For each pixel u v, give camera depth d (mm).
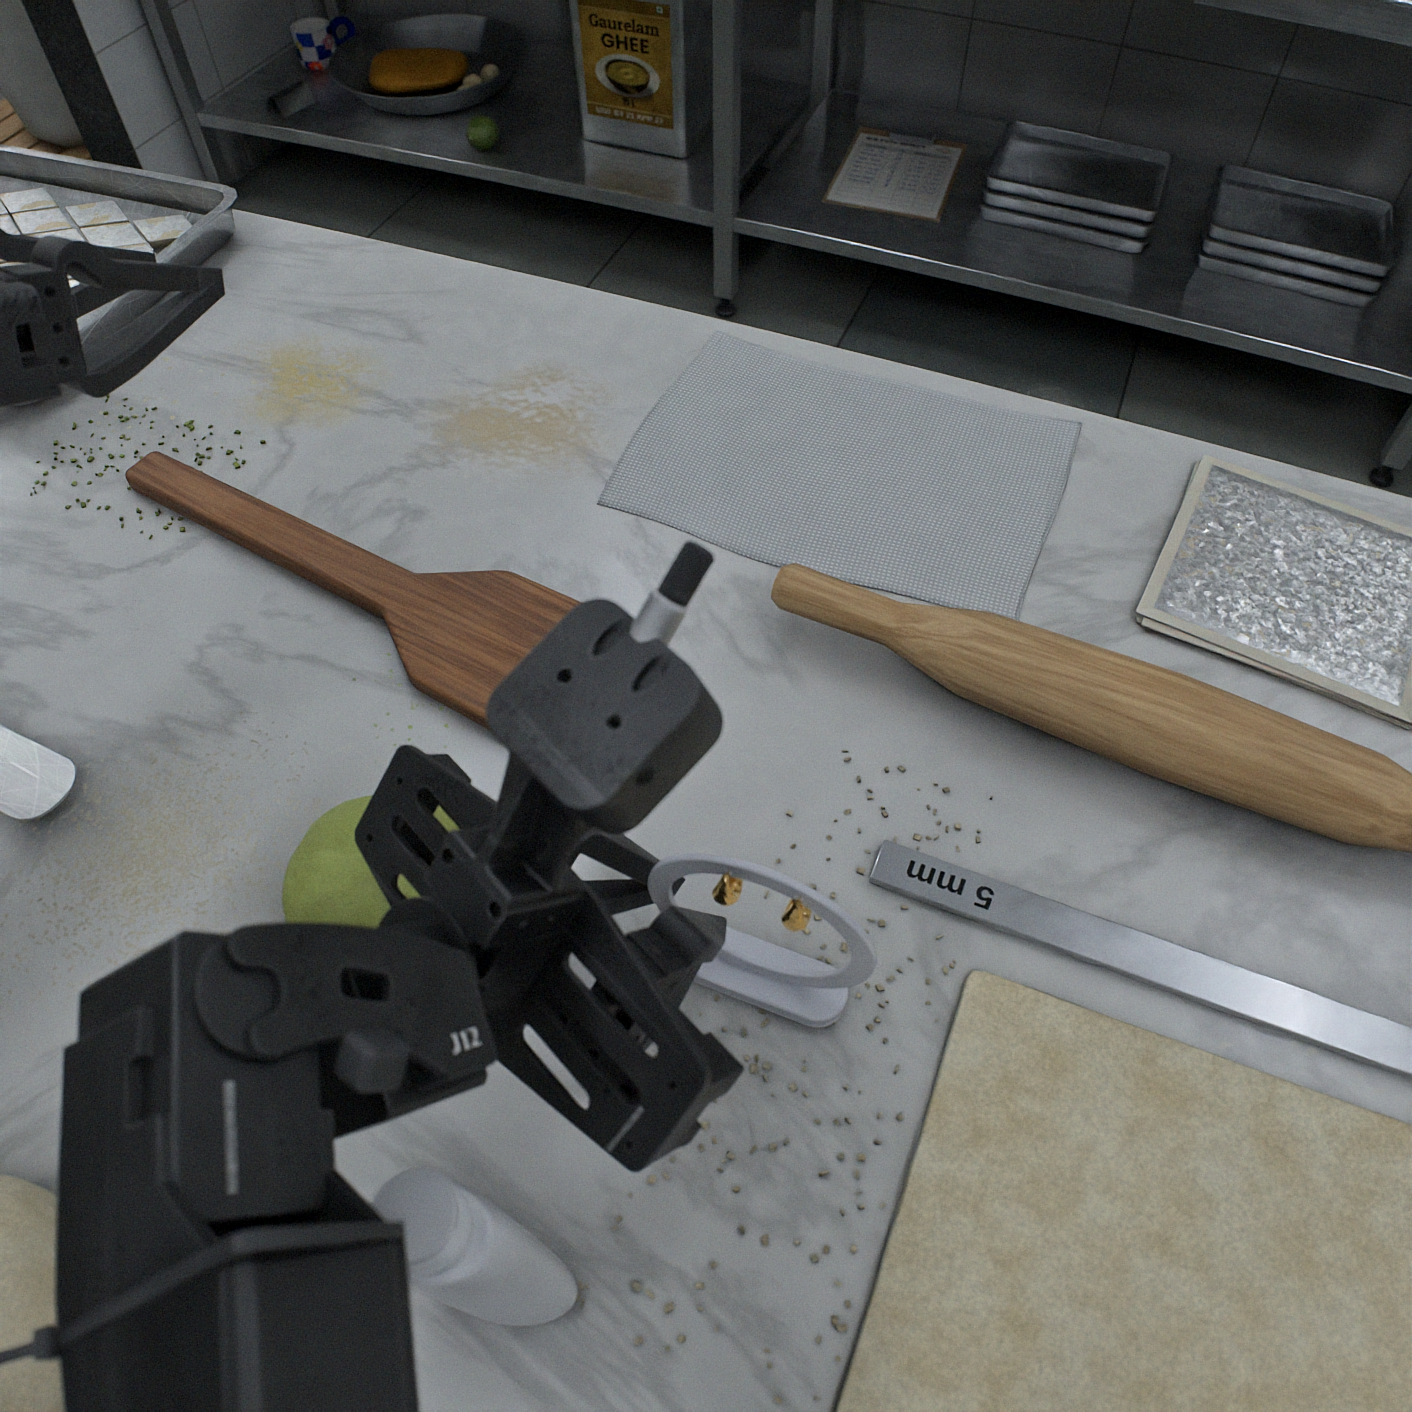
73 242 347
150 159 2220
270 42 2414
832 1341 352
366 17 2505
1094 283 1812
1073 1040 406
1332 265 1739
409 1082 255
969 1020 412
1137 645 527
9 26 2139
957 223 1924
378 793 351
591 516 582
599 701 267
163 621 540
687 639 531
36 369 334
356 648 529
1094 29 1977
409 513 584
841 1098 400
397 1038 234
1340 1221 366
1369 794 428
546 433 621
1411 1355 340
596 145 2103
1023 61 2073
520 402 639
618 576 555
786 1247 369
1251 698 507
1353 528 566
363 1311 189
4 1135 390
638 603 545
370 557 547
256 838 466
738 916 444
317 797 478
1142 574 555
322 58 2302
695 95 2005
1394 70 1826
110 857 461
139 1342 183
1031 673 466
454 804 333
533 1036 414
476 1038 261
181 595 550
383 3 2508
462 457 611
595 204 2379
